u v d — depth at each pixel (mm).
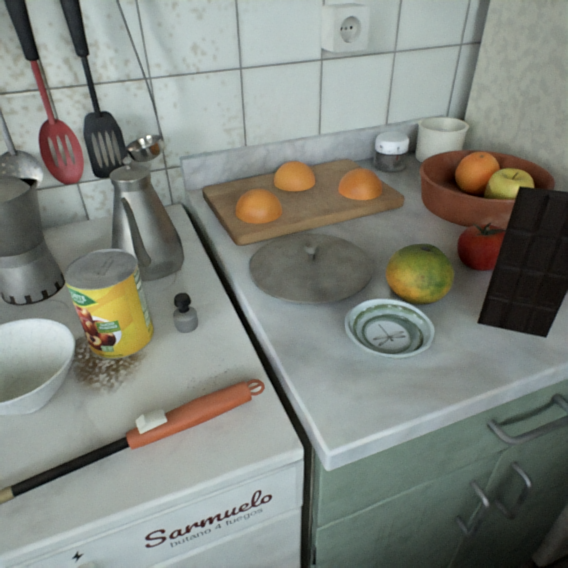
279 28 762
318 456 433
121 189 593
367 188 752
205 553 475
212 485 410
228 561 504
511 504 760
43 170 749
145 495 399
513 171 724
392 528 623
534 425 605
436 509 645
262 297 586
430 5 835
